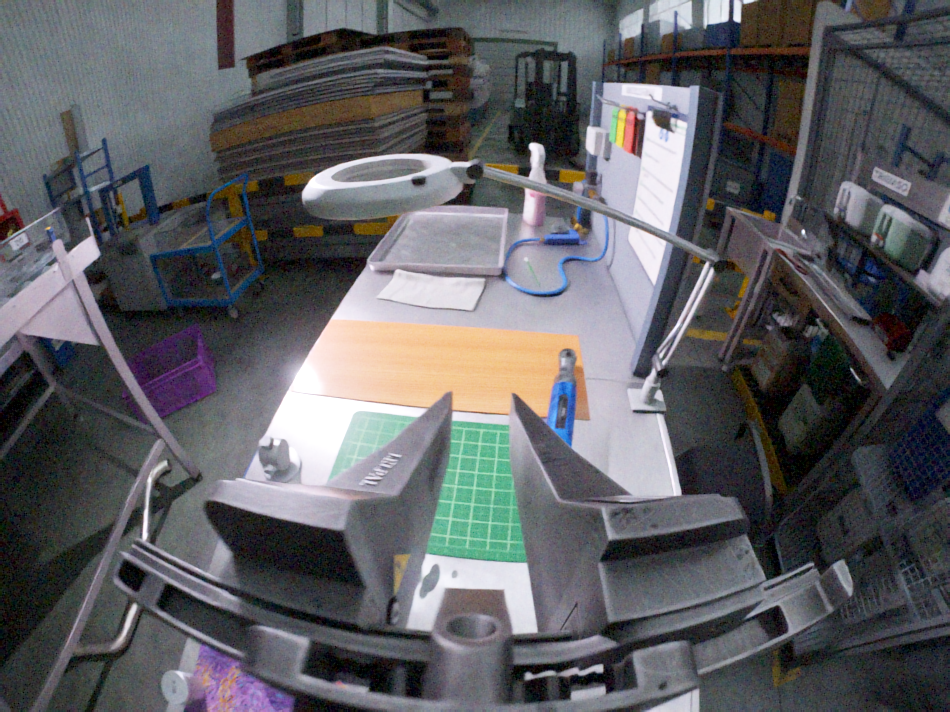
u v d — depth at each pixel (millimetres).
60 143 1510
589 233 1170
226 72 3750
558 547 68
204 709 197
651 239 617
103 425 1491
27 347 487
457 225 1181
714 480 970
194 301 2180
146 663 616
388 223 2286
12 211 1054
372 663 56
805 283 1125
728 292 2696
